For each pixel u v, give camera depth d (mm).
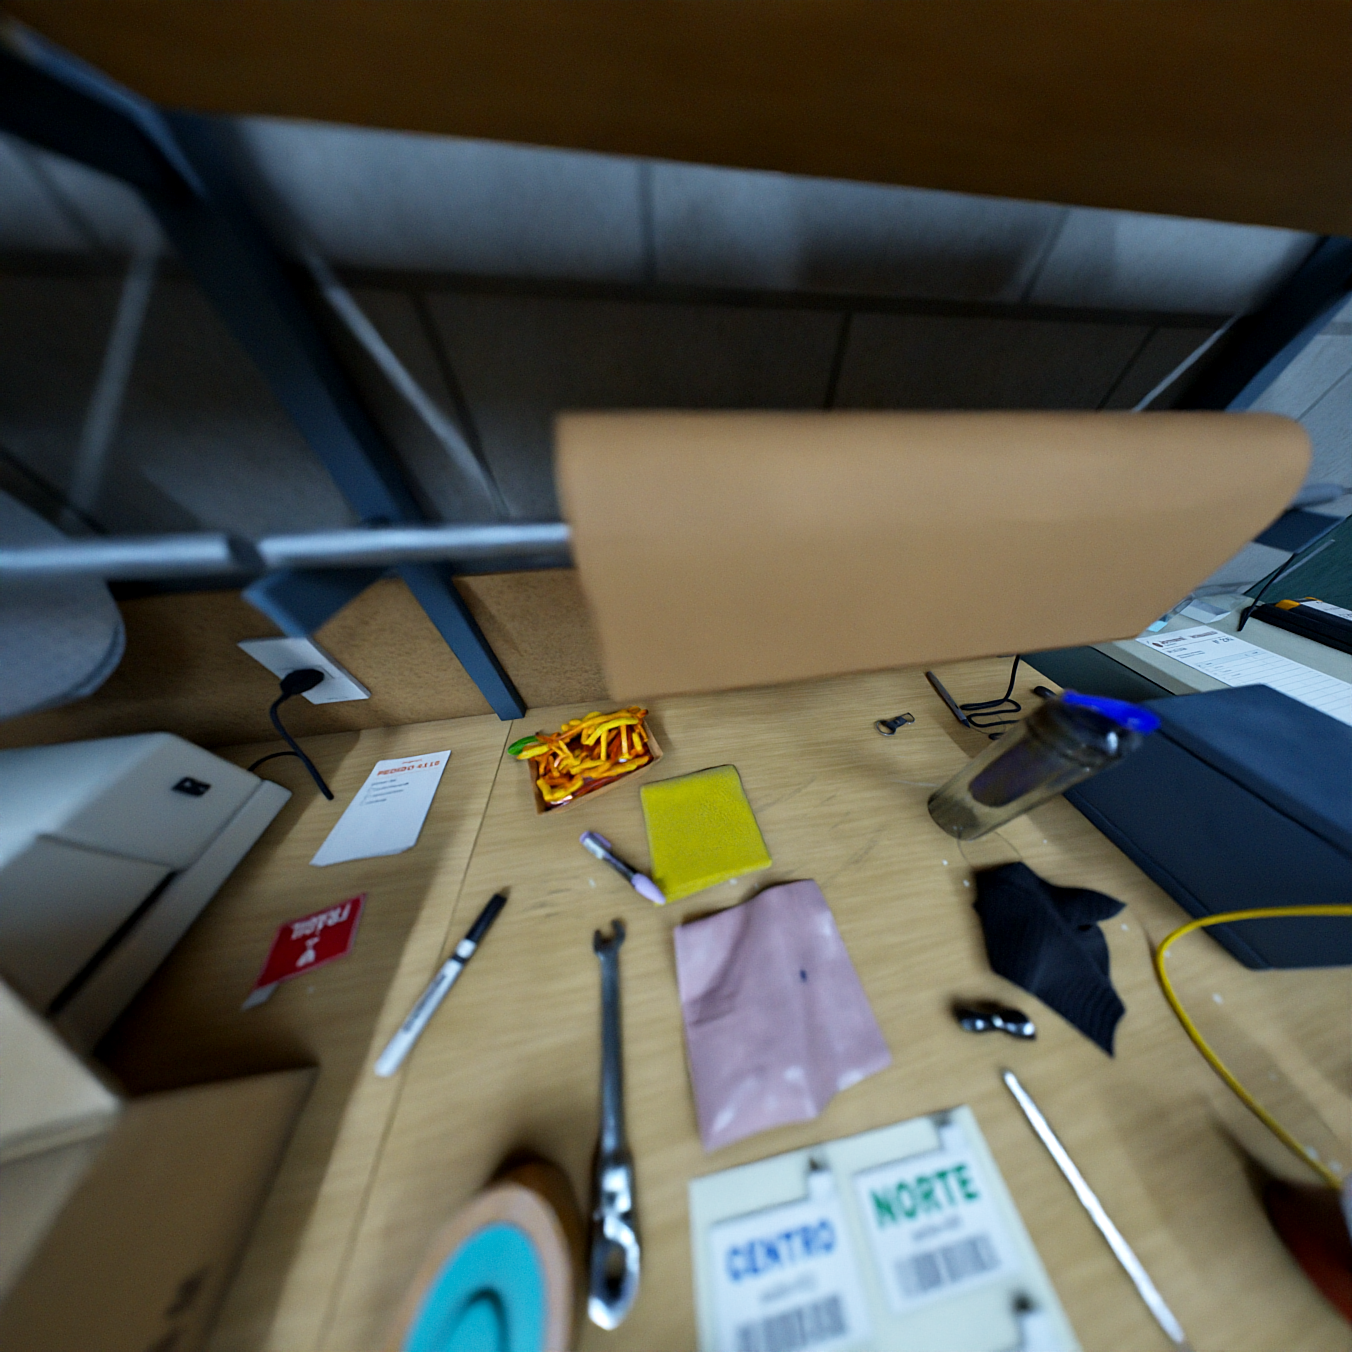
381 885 375
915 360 350
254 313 225
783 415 205
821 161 208
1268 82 149
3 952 243
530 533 231
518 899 367
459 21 128
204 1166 206
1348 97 156
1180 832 360
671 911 360
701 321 301
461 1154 247
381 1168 242
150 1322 179
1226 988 319
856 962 330
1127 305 350
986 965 330
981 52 137
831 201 267
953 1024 299
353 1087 269
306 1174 240
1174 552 276
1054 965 312
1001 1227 226
